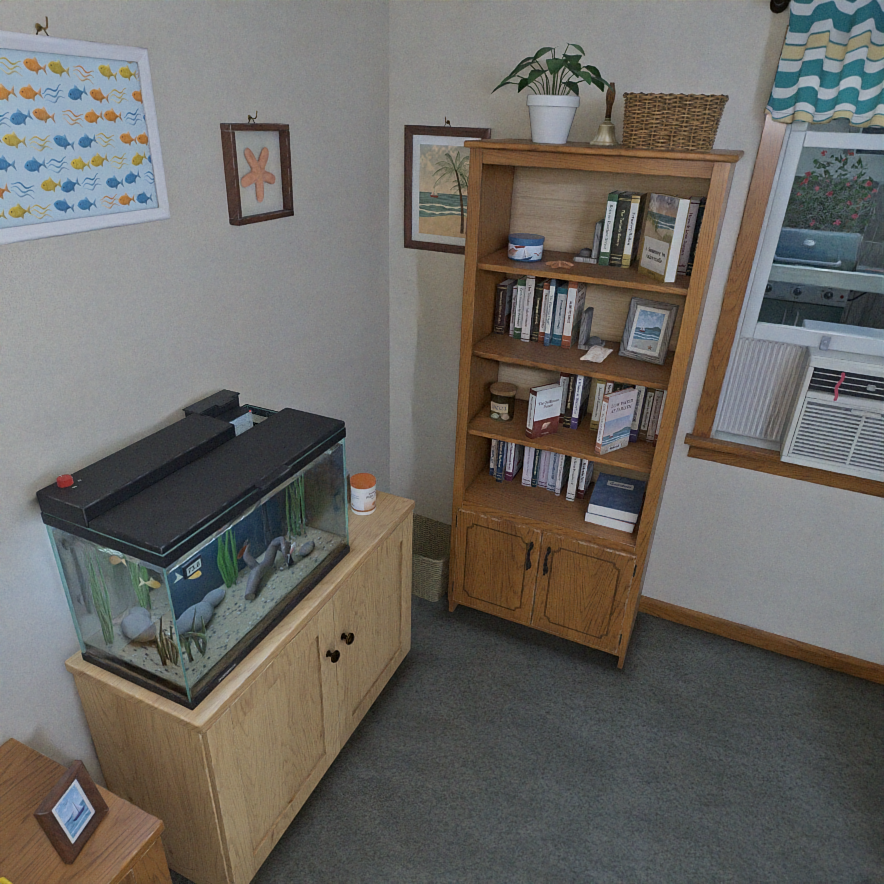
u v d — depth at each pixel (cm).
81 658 145.1
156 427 163.8
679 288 180.1
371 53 213.6
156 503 127.8
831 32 167.5
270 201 183.1
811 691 234.6
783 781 202.0
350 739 210.2
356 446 262.6
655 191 204.0
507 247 226.7
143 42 137.5
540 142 187.3
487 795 194.5
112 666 140.5
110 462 136.0
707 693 232.2
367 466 275.4
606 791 197.0
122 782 159.8
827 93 173.7
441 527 285.0
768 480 227.5
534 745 210.6
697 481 238.4
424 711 221.0
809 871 177.9
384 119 229.3
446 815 188.6
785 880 175.6
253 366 193.2
